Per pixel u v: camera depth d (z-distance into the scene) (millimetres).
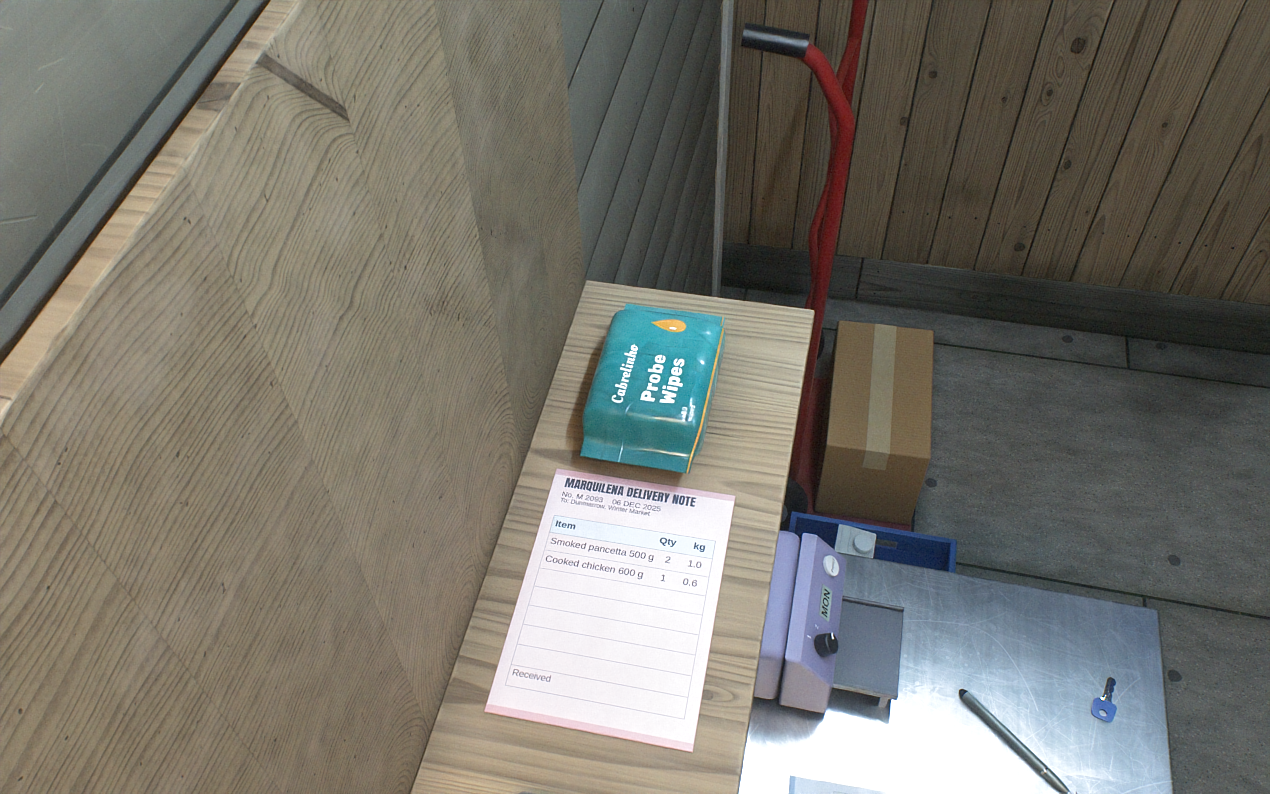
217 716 473
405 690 707
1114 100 2189
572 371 969
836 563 1176
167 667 428
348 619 597
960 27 2147
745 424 922
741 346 976
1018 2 2083
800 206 2568
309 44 463
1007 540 2322
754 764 1143
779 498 875
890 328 2372
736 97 2382
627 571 840
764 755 1148
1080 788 1113
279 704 530
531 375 895
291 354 487
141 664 411
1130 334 2636
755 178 2537
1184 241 2404
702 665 790
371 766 667
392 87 550
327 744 595
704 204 2114
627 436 882
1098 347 2631
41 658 355
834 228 1743
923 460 2170
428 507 696
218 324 426
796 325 988
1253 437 2450
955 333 2681
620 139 1271
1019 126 2280
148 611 410
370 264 555
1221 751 2033
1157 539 2306
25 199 368
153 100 425
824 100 2337
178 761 448
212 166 407
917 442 2185
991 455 2456
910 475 2214
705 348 913
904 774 1129
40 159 372
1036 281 2580
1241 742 2042
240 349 445
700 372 897
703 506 873
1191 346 2617
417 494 672
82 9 381
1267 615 2191
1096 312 2610
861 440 2194
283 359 481
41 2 363
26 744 355
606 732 763
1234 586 2233
